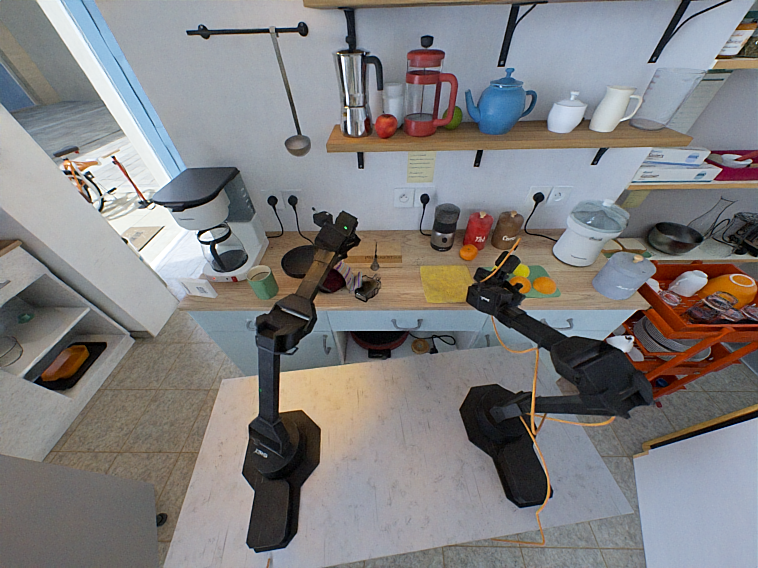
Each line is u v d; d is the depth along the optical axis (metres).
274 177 1.015
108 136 5.323
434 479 0.666
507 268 0.660
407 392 0.822
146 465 1.327
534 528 0.599
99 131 5.590
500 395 0.730
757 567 0.746
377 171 0.994
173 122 0.881
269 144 0.928
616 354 0.415
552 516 0.612
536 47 0.735
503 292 0.584
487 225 0.975
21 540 0.653
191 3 0.680
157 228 2.853
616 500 0.630
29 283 1.268
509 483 0.643
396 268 1.001
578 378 0.404
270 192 1.049
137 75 0.790
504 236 1.020
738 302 1.058
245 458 0.698
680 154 0.980
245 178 1.020
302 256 1.037
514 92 0.683
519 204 1.088
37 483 0.745
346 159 0.963
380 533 0.598
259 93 0.820
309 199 1.082
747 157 1.032
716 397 1.505
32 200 1.224
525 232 1.150
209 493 0.655
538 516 0.604
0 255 1.166
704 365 1.164
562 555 1.078
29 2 6.482
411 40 0.727
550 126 0.771
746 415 0.909
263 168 0.990
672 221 1.342
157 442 1.399
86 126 5.893
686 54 0.742
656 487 1.129
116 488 0.973
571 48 0.736
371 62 0.644
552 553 1.082
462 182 1.022
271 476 0.647
